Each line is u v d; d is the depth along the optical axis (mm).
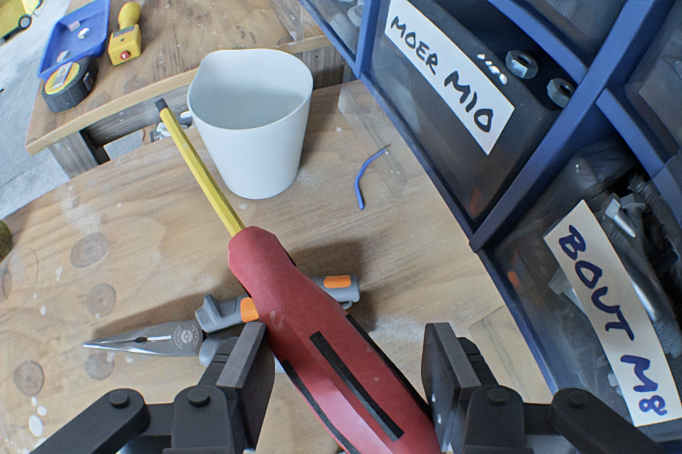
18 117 1439
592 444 52
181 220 312
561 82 176
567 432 60
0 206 1180
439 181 149
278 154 275
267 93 317
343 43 186
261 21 462
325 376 97
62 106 352
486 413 67
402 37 133
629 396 79
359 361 100
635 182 131
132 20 424
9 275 261
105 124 437
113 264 286
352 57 181
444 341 100
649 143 59
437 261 317
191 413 66
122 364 248
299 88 295
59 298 263
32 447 190
